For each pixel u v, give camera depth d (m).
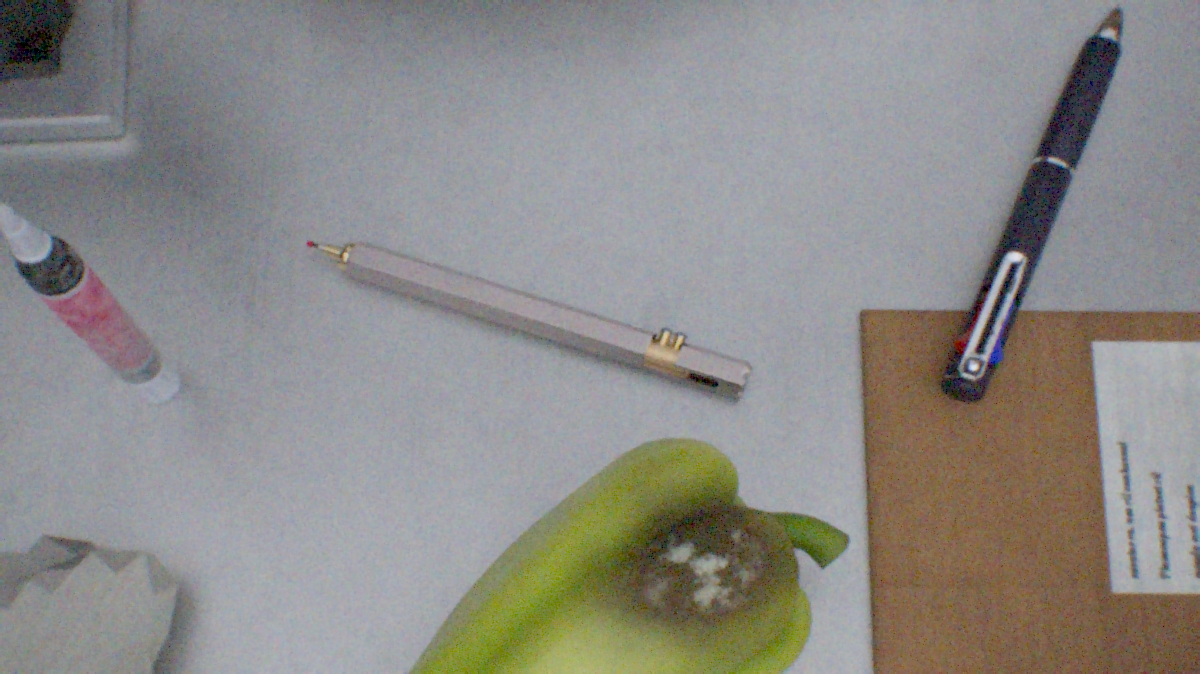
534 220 0.526
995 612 0.486
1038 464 0.499
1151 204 0.527
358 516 0.499
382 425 0.507
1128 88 0.539
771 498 0.500
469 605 0.450
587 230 0.525
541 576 0.436
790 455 0.504
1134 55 0.542
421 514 0.499
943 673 0.480
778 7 0.548
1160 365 0.507
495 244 0.524
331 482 0.502
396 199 0.529
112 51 0.530
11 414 0.509
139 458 0.504
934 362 0.508
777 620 0.427
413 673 0.444
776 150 0.533
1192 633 0.484
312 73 0.542
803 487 0.501
